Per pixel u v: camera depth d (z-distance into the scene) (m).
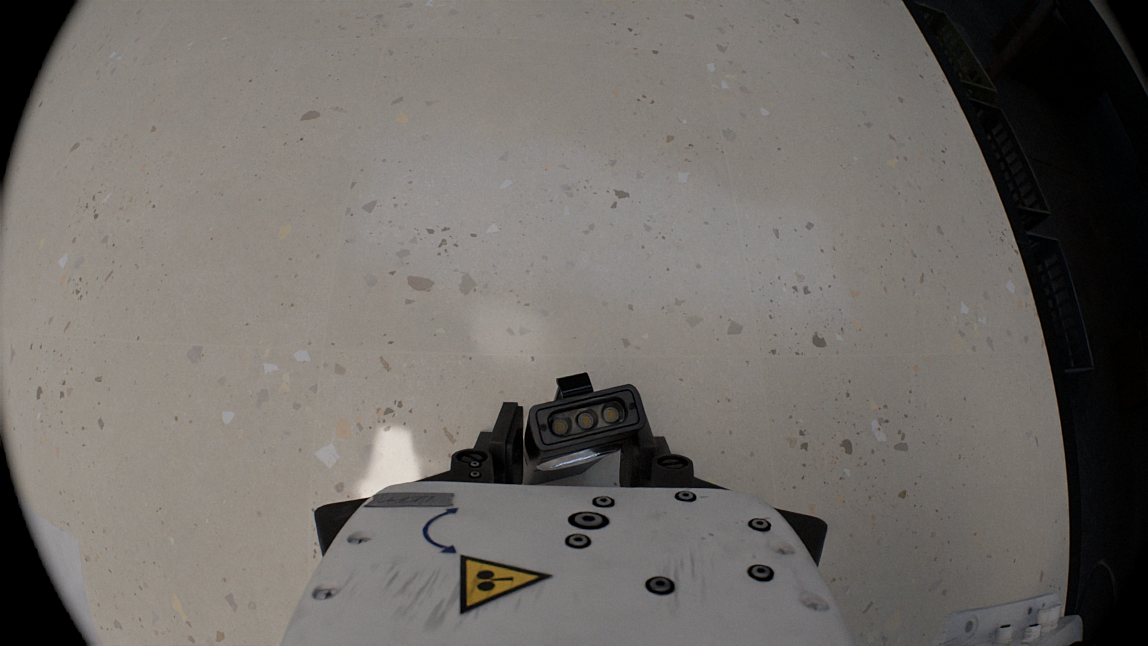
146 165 0.320
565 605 0.078
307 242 0.319
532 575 0.086
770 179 0.389
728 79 0.424
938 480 0.321
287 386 0.285
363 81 0.372
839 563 0.292
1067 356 0.994
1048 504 0.325
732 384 0.325
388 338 0.305
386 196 0.338
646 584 0.084
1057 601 0.285
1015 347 0.373
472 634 0.070
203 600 0.230
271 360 0.289
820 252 0.372
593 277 0.338
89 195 0.303
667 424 0.310
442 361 0.305
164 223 0.307
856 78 0.458
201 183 0.322
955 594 0.291
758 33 0.457
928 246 0.393
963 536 0.308
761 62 0.440
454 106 0.373
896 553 0.298
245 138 0.340
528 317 0.322
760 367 0.332
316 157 0.342
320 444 0.277
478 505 0.113
